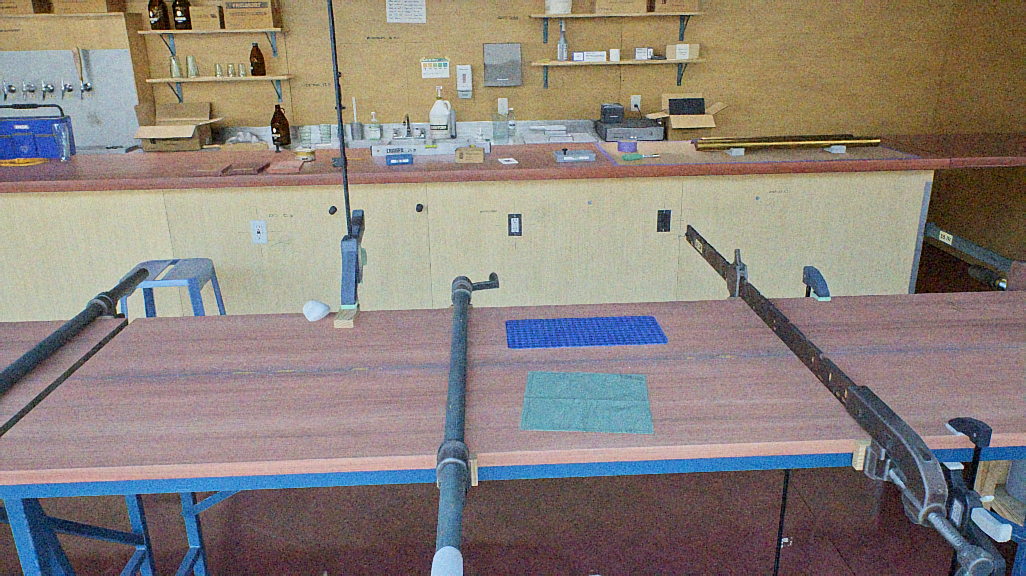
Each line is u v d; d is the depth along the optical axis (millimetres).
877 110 5923
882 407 1278
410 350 1666
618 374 1535
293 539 2754
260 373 1569
